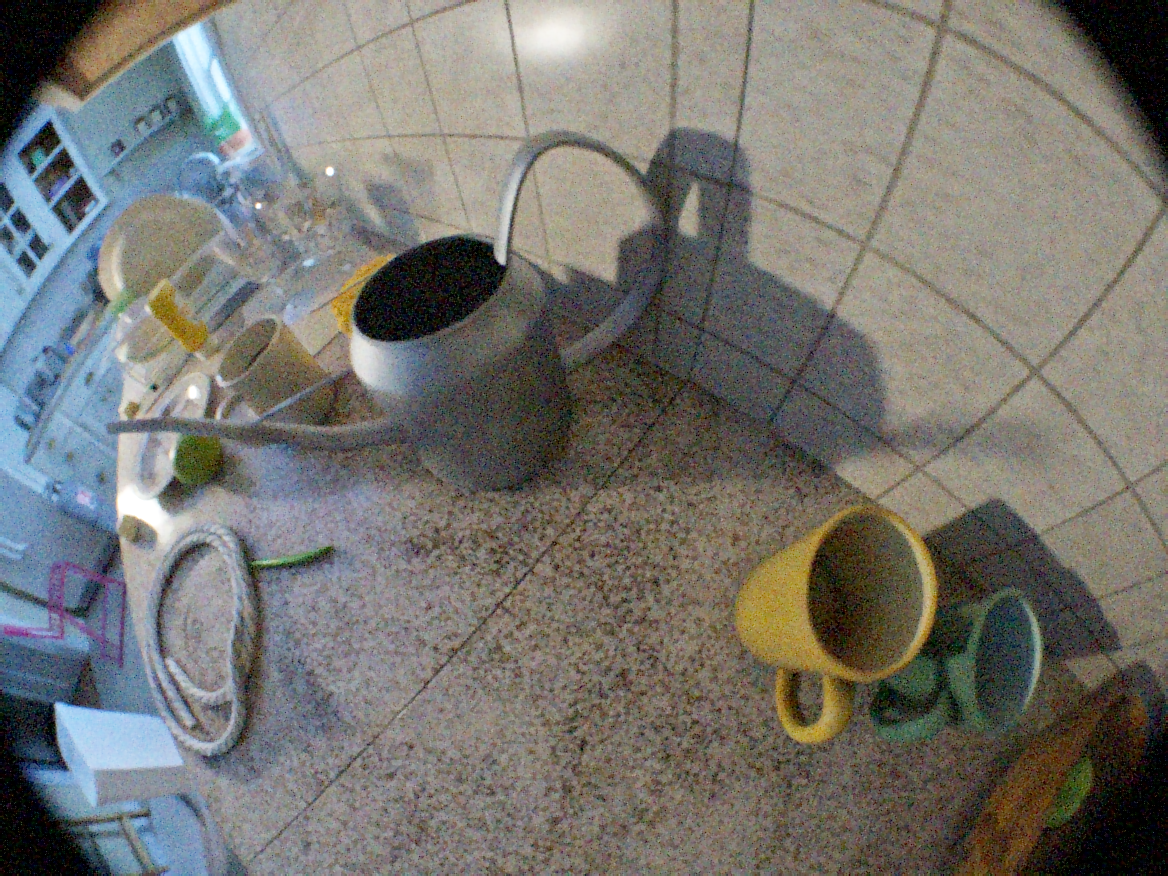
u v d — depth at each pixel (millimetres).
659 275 228
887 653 123
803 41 75
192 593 230
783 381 230
